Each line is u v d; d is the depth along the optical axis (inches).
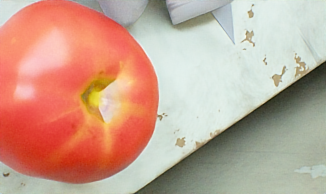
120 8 9.27
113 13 9.31
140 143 7.91
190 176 14.42
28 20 7.32
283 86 12.64
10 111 7.05
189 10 10.42
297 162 13.40
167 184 14.43
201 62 11.23
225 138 15.72
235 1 11.61
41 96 7.03
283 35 12.50
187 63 11.03
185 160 15.30
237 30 11.71
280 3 12.37
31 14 7.40
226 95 11.68
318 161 13.15
